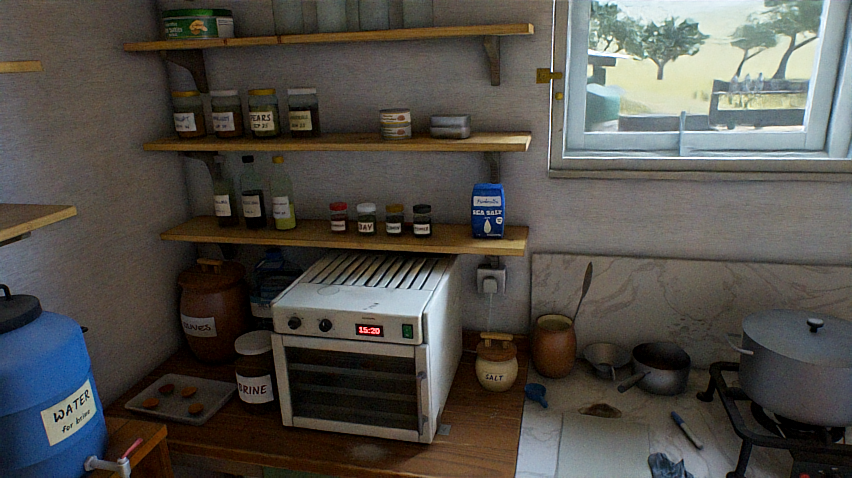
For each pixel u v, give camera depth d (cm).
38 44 137.0
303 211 185.9
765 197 151.7
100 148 156.6
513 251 151.1
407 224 172.2
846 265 152.3
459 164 168.6
